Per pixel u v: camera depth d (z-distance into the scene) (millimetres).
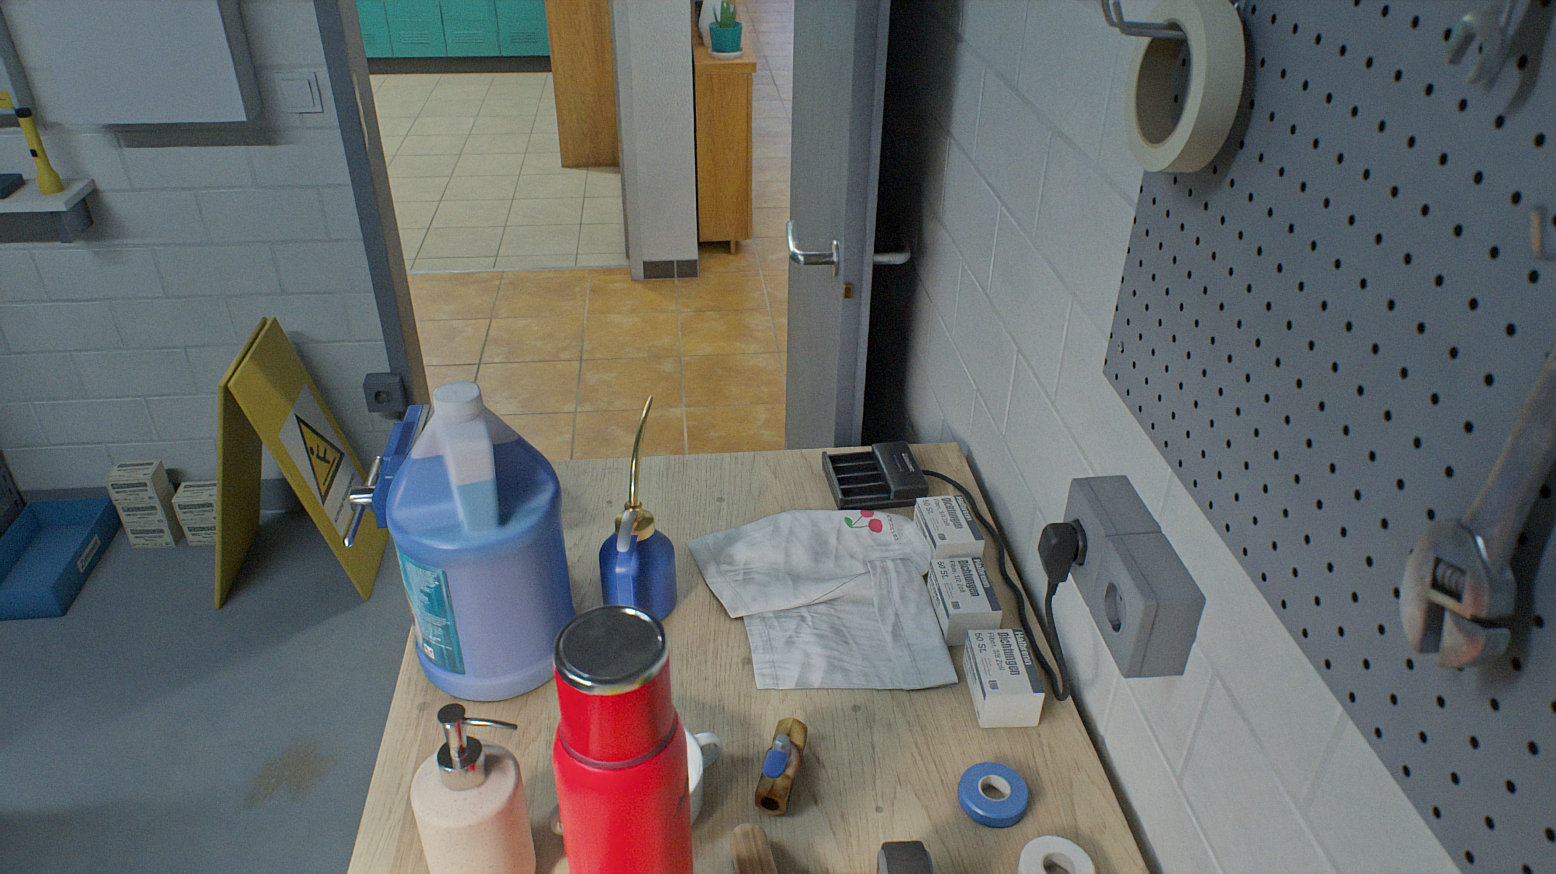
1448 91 504
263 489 2700
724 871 875
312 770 2060
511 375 3331
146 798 2003
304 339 2492
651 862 690
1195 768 832
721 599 1133
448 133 5312
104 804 1990
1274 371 659
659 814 671
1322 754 667
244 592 2482
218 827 1952
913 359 1737
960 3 1377
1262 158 662
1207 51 655
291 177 2287
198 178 2268
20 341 2423
